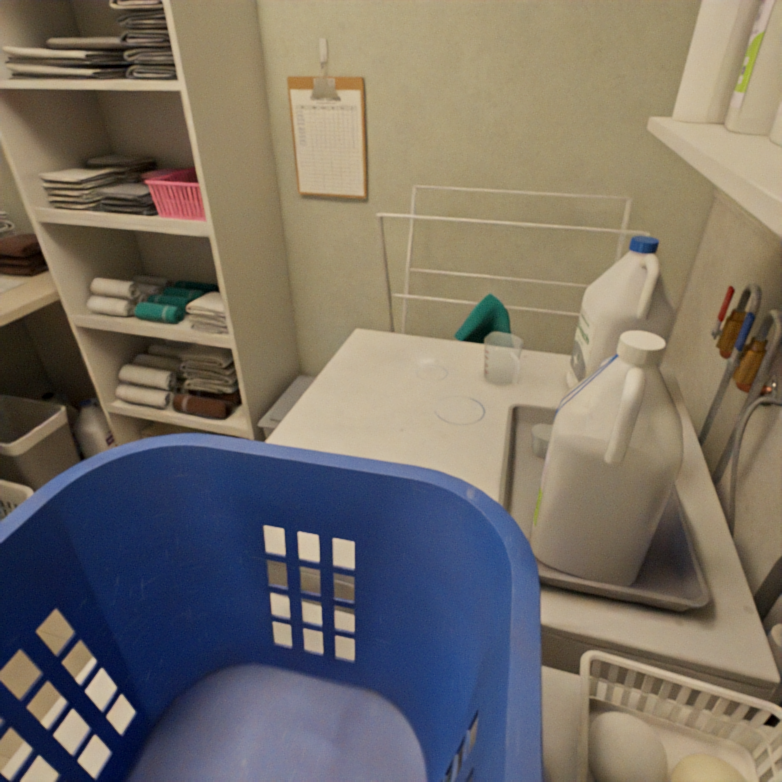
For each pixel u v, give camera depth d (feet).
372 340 3.967
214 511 1.562
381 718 1.661
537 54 4.166
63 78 4.324
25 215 6.506
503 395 3.307
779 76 1.945
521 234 4.940
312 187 5.222
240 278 4.940
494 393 3.327
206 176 4.228
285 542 1.551
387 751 1.582
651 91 4.087
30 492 5.834
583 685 1.510
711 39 2.340
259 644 1.773
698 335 4.191
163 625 1.632
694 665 1.852
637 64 4.023
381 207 5.181
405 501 1.389
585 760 1.347
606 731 1.469
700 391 3.948
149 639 1.602
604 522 1.912
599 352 2.954
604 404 1.779
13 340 7.199
